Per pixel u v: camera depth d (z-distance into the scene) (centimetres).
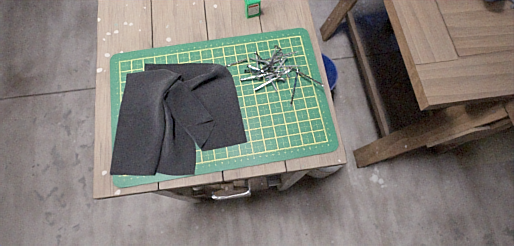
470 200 131.9
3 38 153.2
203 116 55.7
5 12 158.2
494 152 139.1
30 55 150.4
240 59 60.7
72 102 142.9
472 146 139.8
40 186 130.2
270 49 61.6
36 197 128.7
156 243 123.8
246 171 53.8
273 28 63.5
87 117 140.6
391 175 134.8
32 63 149.0
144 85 57.8
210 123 55.9
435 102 66.0
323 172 115.7
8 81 145.7
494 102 76.5
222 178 53.4
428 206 130.8
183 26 63.3
